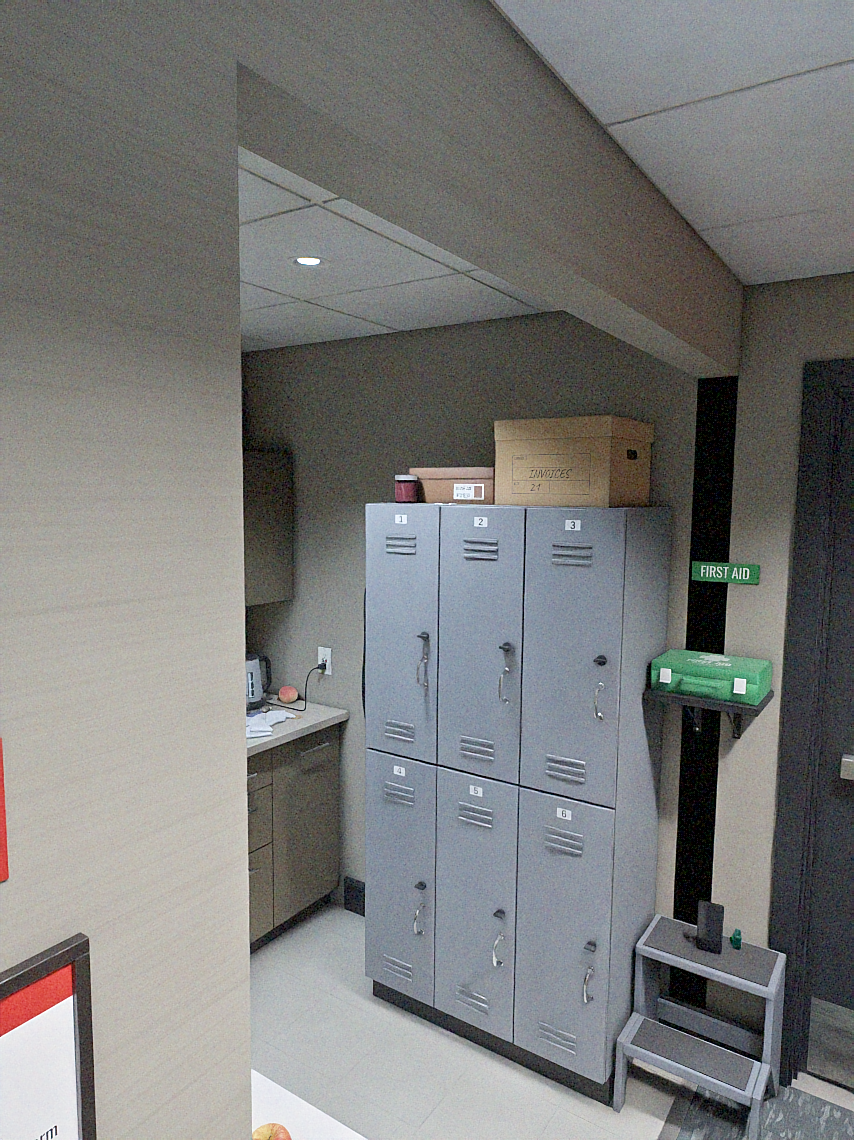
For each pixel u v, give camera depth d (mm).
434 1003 2559
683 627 2435
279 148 803
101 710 574
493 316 2671
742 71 1112
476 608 2333
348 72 756
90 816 572
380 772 2599
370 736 2610
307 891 3156
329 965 2940
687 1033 2518
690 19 992
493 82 988
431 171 886
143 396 586
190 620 638
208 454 642
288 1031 2579
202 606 648
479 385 2776
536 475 2265
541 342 2627
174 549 620
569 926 2244
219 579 661
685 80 1138
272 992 2778
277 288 2334
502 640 2292
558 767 2216
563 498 2218
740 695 2143
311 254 1995
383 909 2641
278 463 3210
